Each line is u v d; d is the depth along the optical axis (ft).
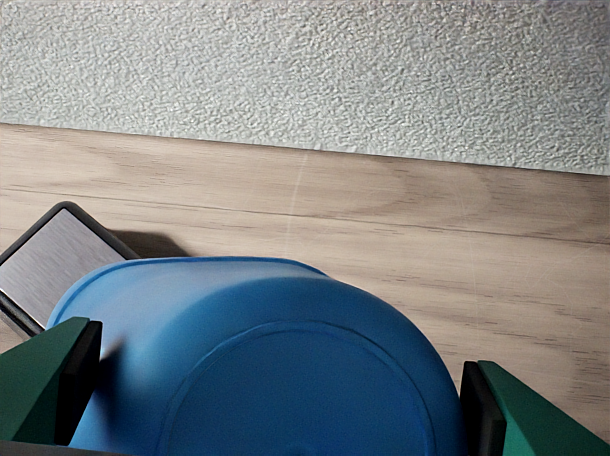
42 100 1.653
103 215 1.440
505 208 1.426
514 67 1.489
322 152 1.467
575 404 1.330
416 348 0.687
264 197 1.442
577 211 1.422
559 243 1.406
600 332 1.362
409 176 1.447
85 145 1.478
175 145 1.474
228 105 1.615
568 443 0.609
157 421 0.662
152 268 0.901
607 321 1.367
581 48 1.448
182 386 0.662
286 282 0.684
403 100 1.565
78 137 1.482
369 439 0.678
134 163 1.466
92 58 1.569
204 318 0.672
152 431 0.661
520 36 1.444
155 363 0.667
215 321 0.671
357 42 1.486
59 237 1.364
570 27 1.421
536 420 0.642
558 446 0.602
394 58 1.502
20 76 1.616
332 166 1.455
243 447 0.667
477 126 1.590
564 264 1.396
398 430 0.681
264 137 1.663
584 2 1.386
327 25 1.468
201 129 1.665
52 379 0.625
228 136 1.670
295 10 1.453
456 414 0.690
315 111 1.604
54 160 1.471
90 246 1.359
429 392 0.685
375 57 1.505
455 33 1.453
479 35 1.451
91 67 1.584
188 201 1.443
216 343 0.669
